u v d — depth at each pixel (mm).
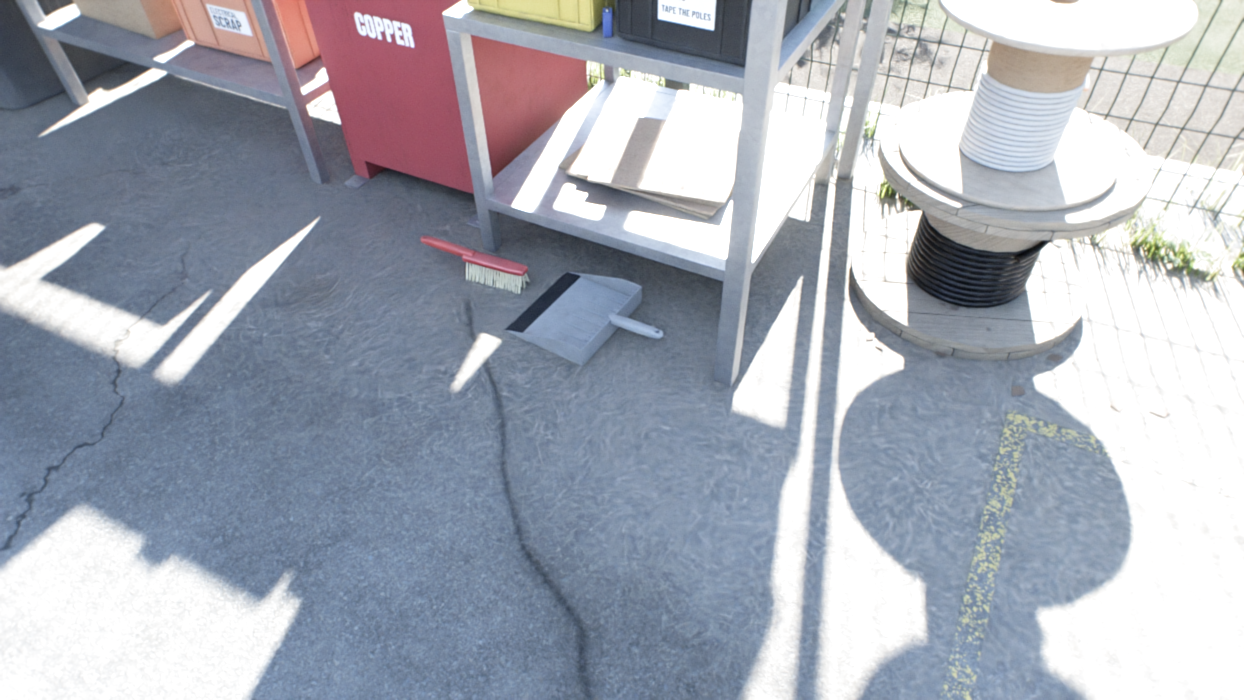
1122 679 1228
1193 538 1397
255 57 2204
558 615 1311
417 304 1864
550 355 1737
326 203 2162
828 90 2583
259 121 2478
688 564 1372
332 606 1331
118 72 2716
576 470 1517
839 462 1520
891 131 1695
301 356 1748
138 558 1404
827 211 2096
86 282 1939
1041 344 1693
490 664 1256
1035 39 1303
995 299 1745
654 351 1740
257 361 1740
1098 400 1620
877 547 1390
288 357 1747
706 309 1834
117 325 1829
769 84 1198
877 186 2173
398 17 1818
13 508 1484
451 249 1900
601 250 1997
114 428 1613
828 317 1807
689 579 1352
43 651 1291
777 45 1171
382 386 1681
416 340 1778
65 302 1888
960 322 1732
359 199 2173
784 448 1546
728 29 1382
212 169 2288
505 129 2019
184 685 1246
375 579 1364
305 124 2105
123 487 1511
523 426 1596
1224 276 1880
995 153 1545
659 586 1344
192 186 2227
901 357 1714
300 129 2111
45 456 1567
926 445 1546
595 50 1487
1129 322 1778
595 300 1857
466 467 1527
